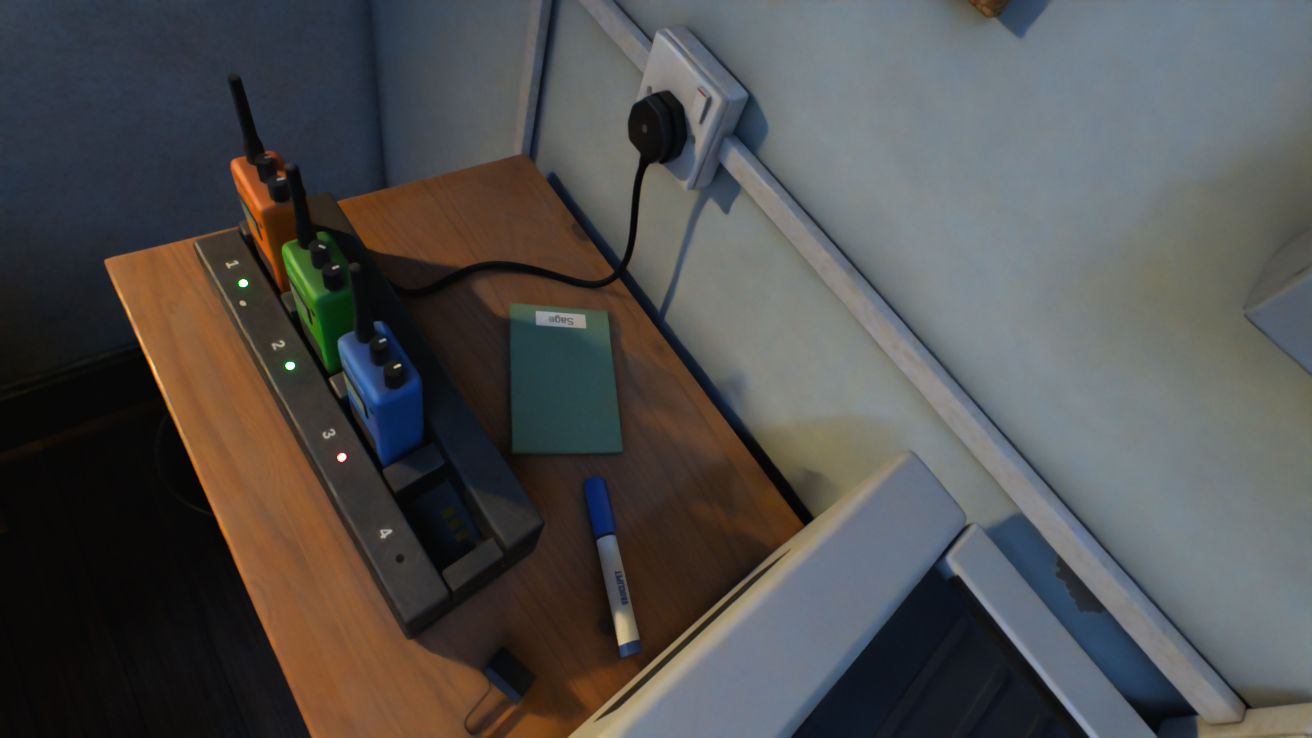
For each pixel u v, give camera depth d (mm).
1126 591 375
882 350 468
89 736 966
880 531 348
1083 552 385
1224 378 313
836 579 323
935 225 399
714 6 468
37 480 1114
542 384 554
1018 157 347
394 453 426
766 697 280
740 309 573
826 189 453
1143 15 286
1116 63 299
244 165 423
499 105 774
